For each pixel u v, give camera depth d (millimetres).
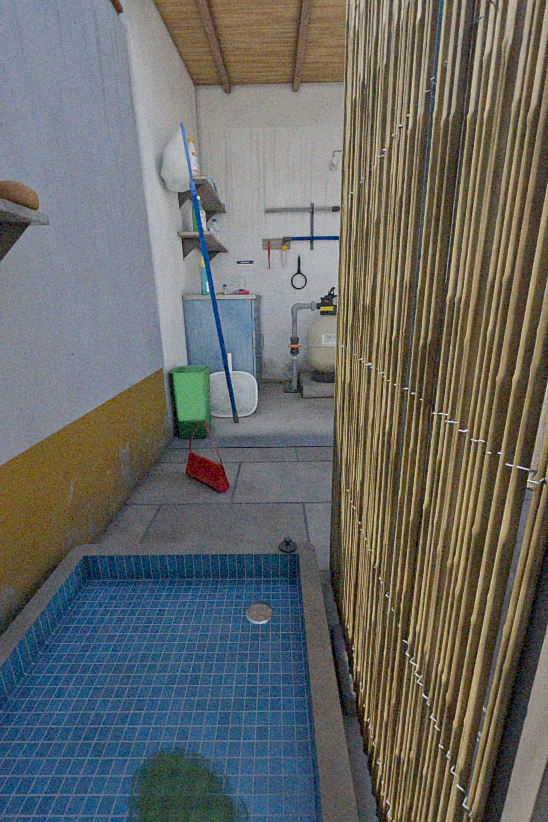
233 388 2589
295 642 856
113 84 1478
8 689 744
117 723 698
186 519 1413
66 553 1106
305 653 806
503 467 241
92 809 580
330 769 557
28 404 946
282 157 3163
